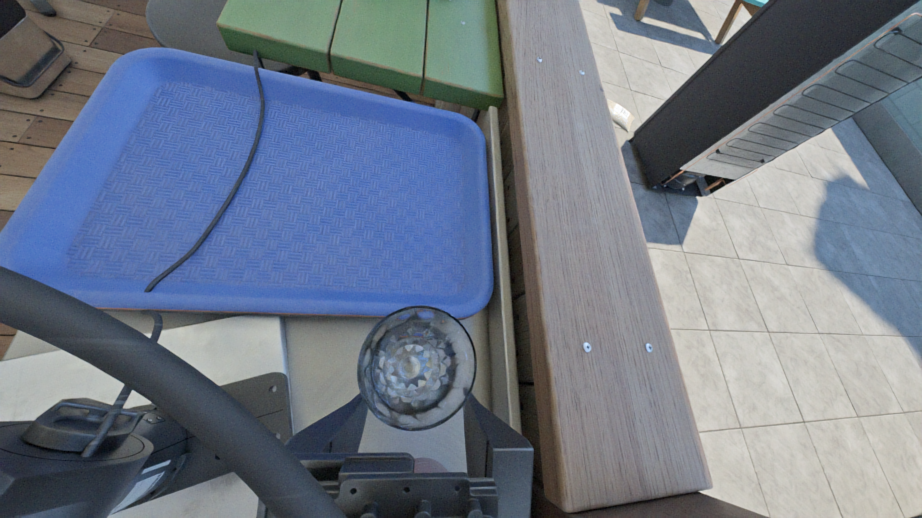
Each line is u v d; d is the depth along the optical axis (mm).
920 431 1858
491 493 115
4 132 1057
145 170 296
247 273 287
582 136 389
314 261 310
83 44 1258
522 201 339
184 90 340
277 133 353
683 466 256
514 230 402
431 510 111
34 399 221
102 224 269
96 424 152
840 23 1129
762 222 2235
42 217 244
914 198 3203
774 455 1478
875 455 1678
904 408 1898
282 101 369
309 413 276
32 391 222
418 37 446
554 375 254
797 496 1428
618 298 305
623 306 303
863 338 2051
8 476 107
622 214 354
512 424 276
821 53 1176
